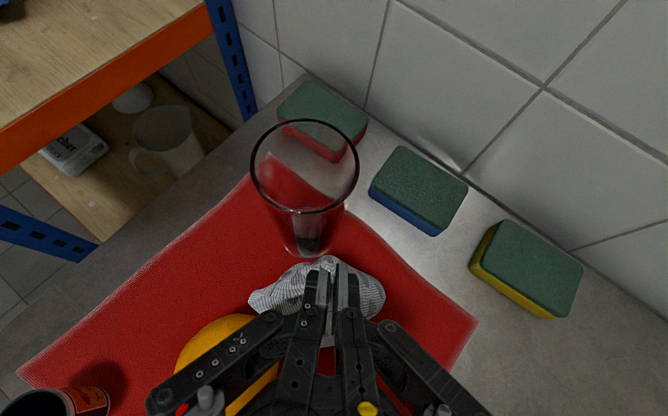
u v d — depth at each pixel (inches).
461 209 14.47
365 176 14.67
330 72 15.58
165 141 30.98
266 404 4.31
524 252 12.59
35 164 28.90
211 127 32.04
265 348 5.59
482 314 12.78
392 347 5.33
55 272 44.76
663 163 9.06
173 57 15.81
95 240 46.89
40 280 44.20
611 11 7.40
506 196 14.08
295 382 4.41
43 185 28.24
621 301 13.52
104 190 28.57
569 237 13.46
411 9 10.51
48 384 10.57
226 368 4.67
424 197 13.11
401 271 13.08
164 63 15.62
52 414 9.69
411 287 12.87
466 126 12.63
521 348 12.42
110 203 28.18
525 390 11.87
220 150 14.49
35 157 29.15
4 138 12.15
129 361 11.03
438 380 4.88
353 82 15.03
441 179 13.51
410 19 10.80
